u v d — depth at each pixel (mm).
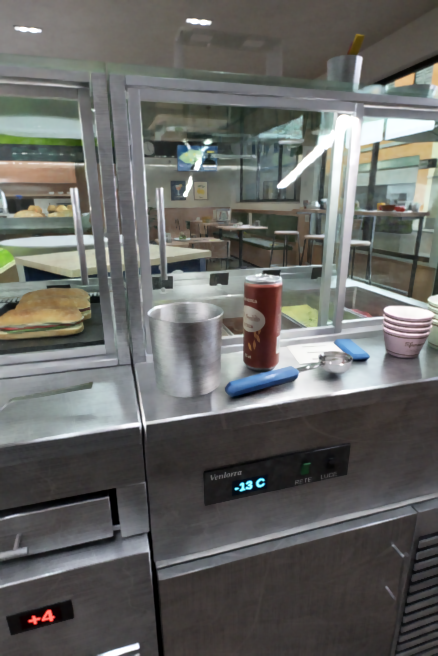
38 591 495
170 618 576
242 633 632
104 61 4652
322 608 671
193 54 4454
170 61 4670
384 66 4081
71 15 3506
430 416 638
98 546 532
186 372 508
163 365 515
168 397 524
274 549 594
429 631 783
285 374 541
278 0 3273
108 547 531
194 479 544
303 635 680
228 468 550
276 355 592
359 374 589
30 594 493
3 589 480
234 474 556
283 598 634
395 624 755
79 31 3834
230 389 513
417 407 623
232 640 631
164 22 3656
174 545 571
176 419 475
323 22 3683
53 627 520
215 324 506
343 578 662
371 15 3551
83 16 3526
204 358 509
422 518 671
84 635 540
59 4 3310
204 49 4311
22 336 744
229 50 4345
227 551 594
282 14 3519
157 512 544
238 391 512
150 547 724
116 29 3796
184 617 584
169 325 487
